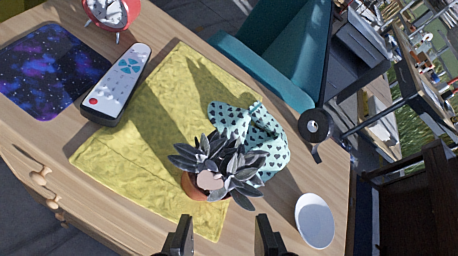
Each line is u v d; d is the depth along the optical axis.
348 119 2.735
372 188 2.173
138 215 0.326
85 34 0.426
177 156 0.304
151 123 0.401
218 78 0.535
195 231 0.349
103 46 0.433
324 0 1.520
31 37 0.367
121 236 0.590
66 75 0.368
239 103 0.528
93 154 0.331
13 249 0.867
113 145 0.350
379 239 1.769
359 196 2.014
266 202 0.440
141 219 0.326
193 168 0.304
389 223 1.788
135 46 0.444
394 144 2.366
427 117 1.937
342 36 1.741
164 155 0.385
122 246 0.736
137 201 0.331
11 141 0.392
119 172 0.338
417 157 1.683
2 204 0.921
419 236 1.509
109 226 0.556
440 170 1.420
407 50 2.305
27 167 0.493
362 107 2.545
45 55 0.365
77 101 0.360
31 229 0.936
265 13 1.794
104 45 0.435
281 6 1.712
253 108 0.532
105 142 0.346
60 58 0.376
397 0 4.788
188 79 0.490
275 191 0.463
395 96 3.938
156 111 0.417
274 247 0.116
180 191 0.368
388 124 2.418
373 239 1.840
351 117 2.785
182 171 0.386
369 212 1.979
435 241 1.391
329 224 0.463
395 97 3.903
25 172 0.554
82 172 0.317
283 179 0.488
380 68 1.873
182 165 0.301
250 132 0.493
